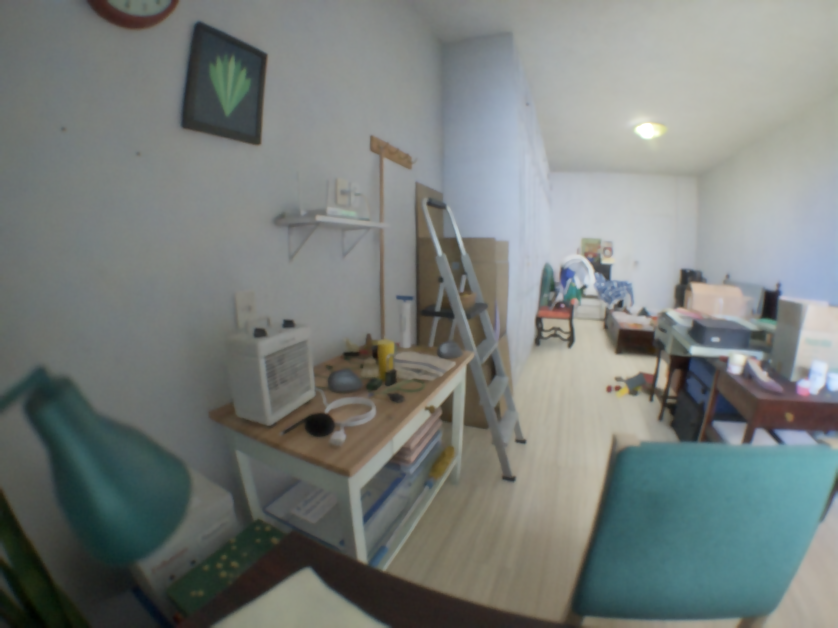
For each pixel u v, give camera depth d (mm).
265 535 708
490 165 2424
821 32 982
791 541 300
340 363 1400
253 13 862
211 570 572
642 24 1713
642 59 2165
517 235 2438
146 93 638
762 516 324
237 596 331
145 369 748
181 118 750
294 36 1053
